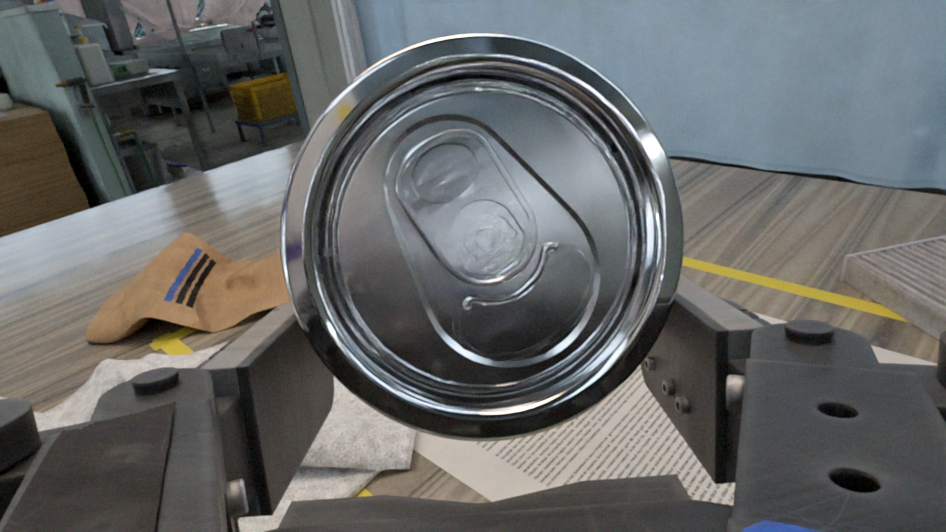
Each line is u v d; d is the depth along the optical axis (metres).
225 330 0.638
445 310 0.088
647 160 0.087
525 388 0.091
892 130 0.753
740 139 0.900
